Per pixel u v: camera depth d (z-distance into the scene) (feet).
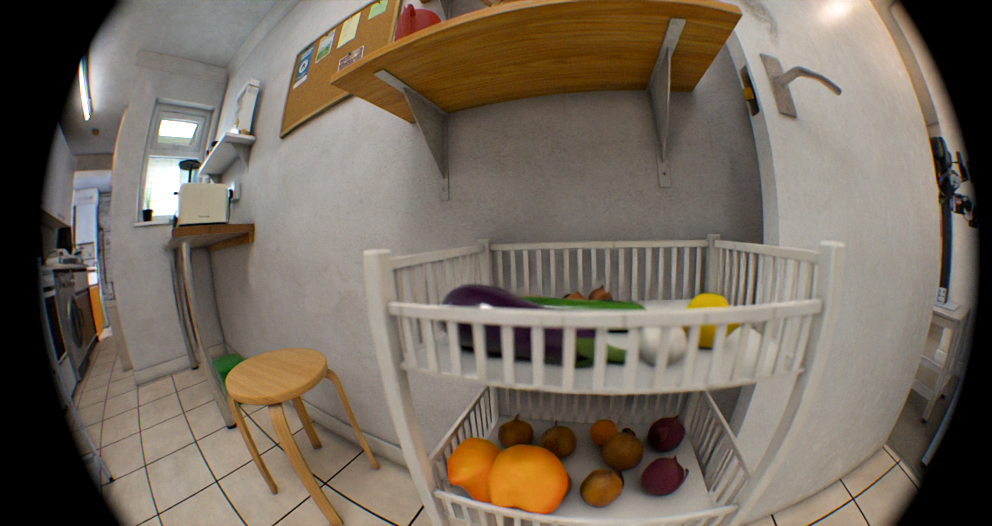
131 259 1.661
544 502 0.757
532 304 0.864
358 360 2.293
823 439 0.702
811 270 0.472
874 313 0.569
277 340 2.873
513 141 1.638
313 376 1.671
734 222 1.289
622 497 0.908
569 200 1.585
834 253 0.355
